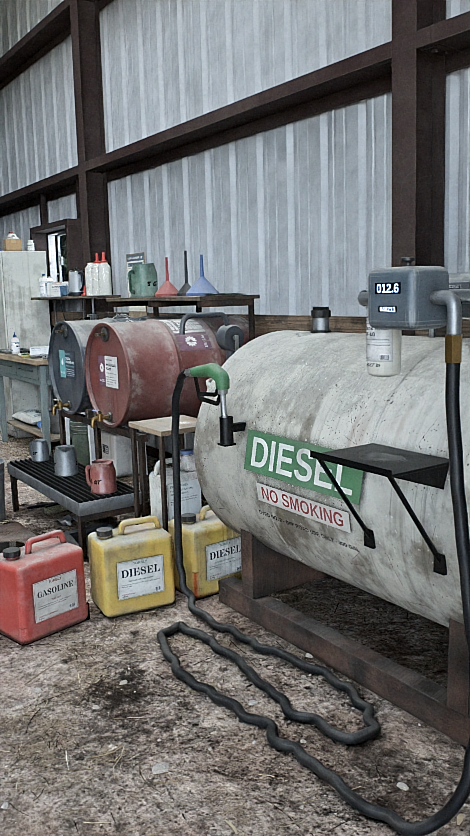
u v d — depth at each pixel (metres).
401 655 2.783
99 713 2.449
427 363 2.336
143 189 5.883
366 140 3.882
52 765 2.177
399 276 1.748
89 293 6.150
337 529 2.431
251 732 2.321
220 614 3.188
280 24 4.285
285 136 4.371
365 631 2.990
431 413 2.157
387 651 2.818
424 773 2.094
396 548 2.212
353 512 2.241
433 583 2.136
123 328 3.996
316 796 2.013
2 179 8.766
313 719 2.341
